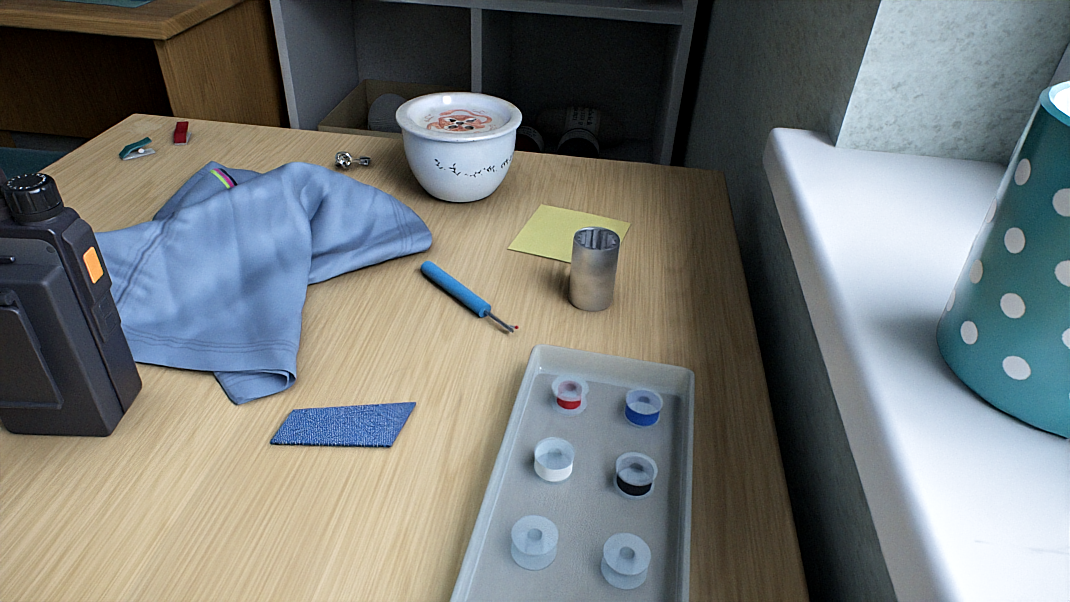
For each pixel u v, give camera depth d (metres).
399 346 0.427
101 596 0.290
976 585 0.188
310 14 1.279
